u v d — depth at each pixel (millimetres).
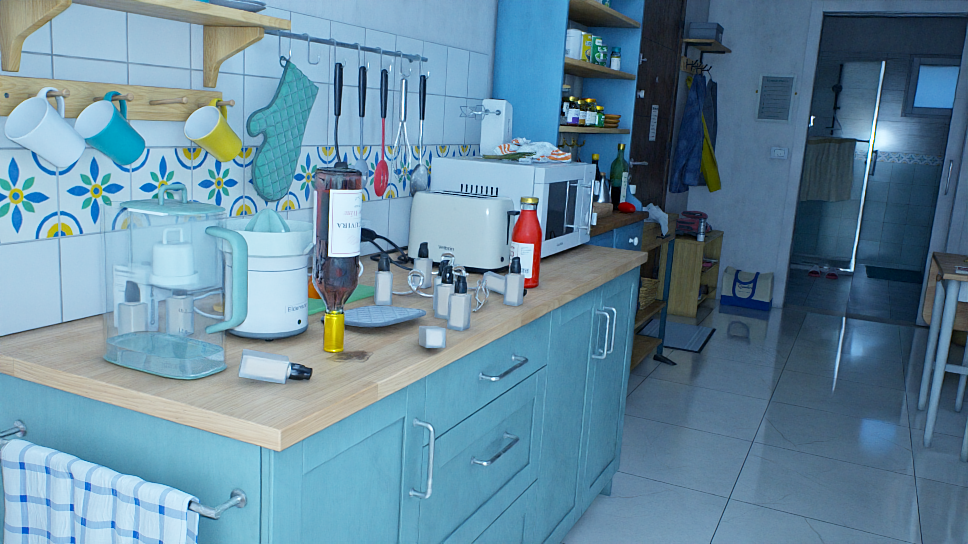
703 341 4904
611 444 2666
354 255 1313
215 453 1085
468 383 1560
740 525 2656
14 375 1224
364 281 1918
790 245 5932
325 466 1167
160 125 1549
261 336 1374
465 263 2100
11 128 1252
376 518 1323
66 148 1271
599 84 3596
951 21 7763
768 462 3180
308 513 1145
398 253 2321
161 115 1526
